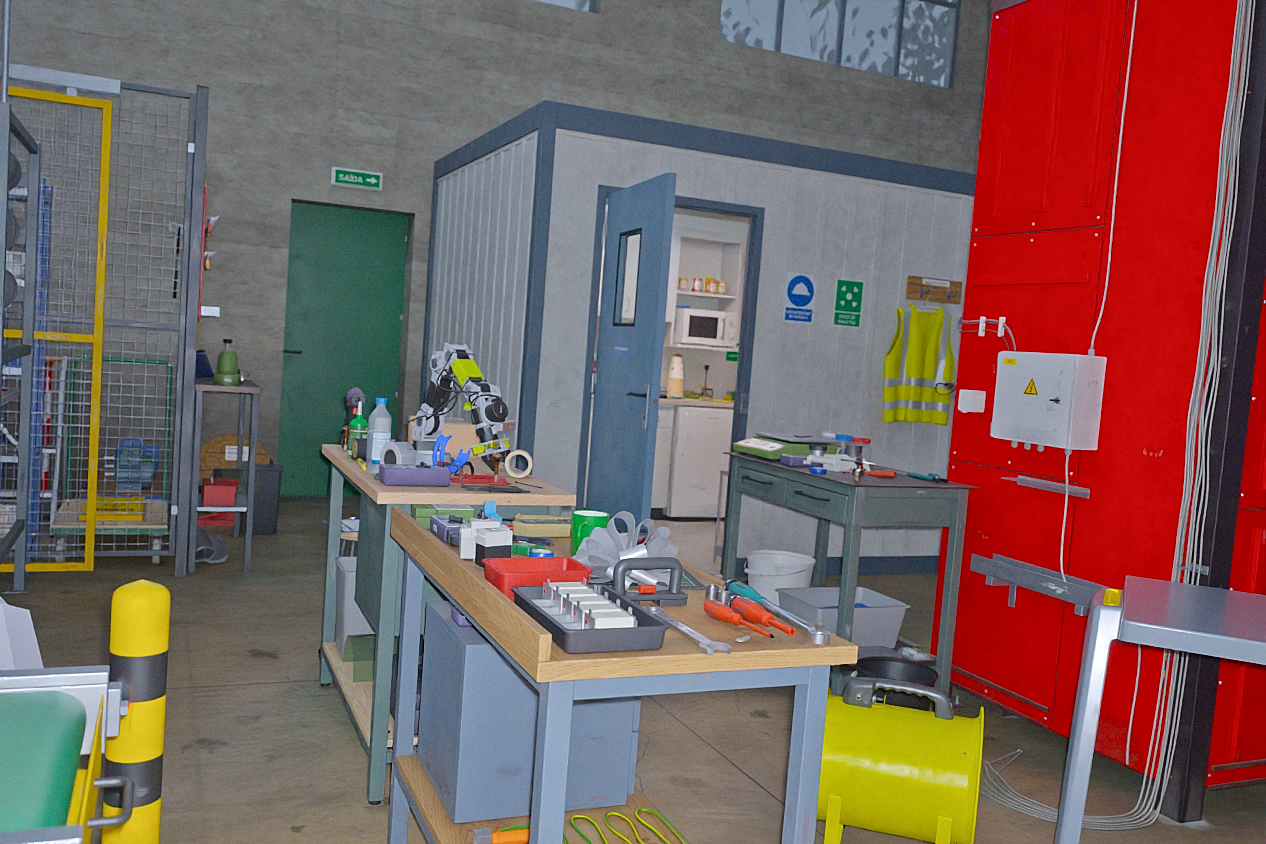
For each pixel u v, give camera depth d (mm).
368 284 7767
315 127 7239
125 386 6925
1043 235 3696
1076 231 3562
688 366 8436
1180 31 3224
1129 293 3355
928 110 9225
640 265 4986
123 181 6808
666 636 1712
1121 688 3321
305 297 7600
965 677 3960
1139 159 3342
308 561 5650
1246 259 2995
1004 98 3876
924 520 3836
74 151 6684
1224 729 3164
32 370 4583
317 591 5033
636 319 5003
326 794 2871
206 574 5197
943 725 2643
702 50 8324
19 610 2852
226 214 7069
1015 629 3740
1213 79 3115
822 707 1764
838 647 1729
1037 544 3663
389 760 2830
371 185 7372
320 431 7730
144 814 1598
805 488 3941
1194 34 3179
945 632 3877
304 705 3524
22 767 1051
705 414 7847
